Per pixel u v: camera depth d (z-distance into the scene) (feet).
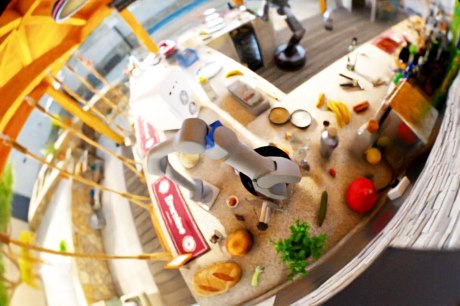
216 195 2.987
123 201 8.111
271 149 2.055
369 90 2.735
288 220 2.455
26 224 8.006
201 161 3.441
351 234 1.853
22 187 9.379
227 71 4.403
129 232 7.147
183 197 3.240
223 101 3.927
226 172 3.149
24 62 1.433
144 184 7.967
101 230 8.010
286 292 1.653
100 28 17.487
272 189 1.515
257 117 3.405
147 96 2.907
